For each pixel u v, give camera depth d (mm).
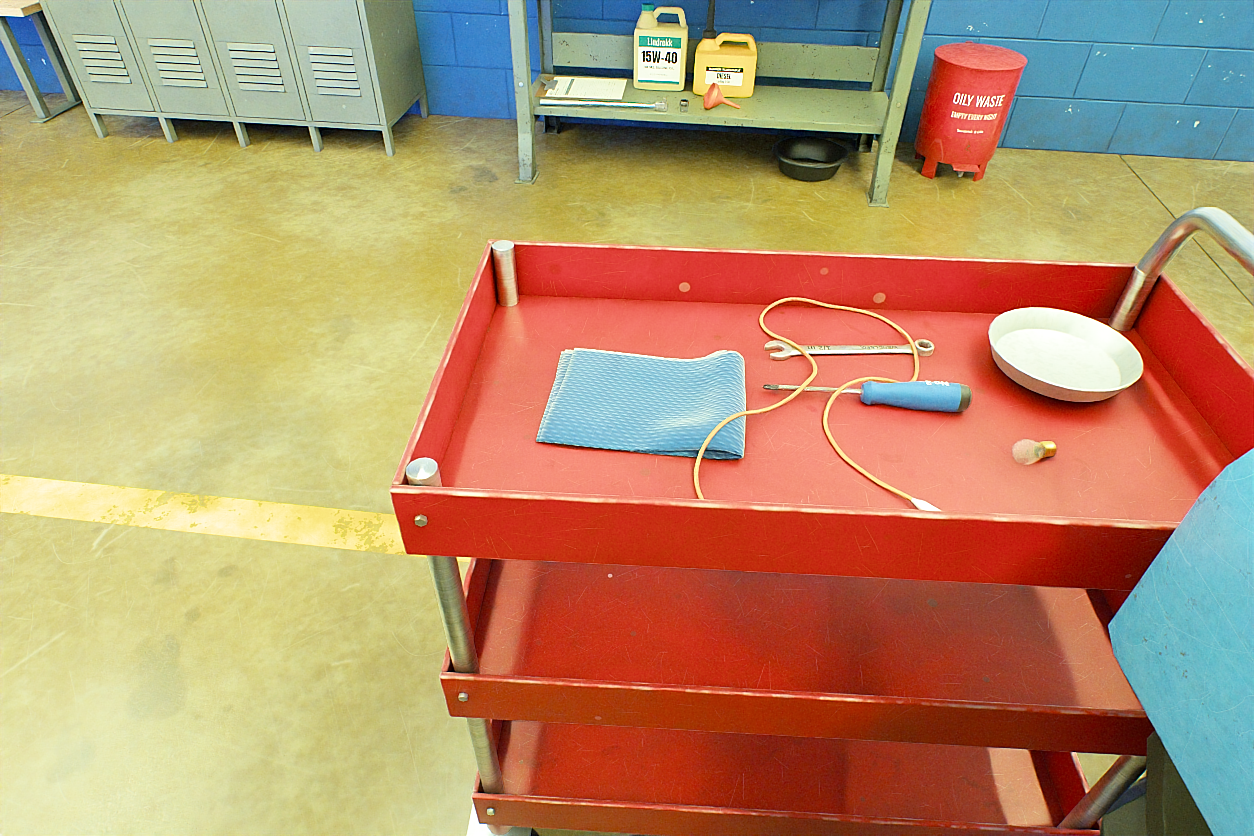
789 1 2920
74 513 1612
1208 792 476
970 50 2729
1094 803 903
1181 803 613
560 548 633
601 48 2973
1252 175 2989
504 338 876
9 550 1538
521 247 903
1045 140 3128
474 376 822
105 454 1747
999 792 1030
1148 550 597
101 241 2486
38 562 1516
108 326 2127
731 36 2787
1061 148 3140
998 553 609
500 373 827
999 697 839
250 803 1177
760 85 3126
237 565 1517
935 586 950
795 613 918
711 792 1026
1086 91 2994
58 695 1306
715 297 933
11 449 1756
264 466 1725
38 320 2145
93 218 2605
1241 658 451
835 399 801
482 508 607
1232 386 748
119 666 1349
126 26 2822
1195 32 2824
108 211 2644
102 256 2414
